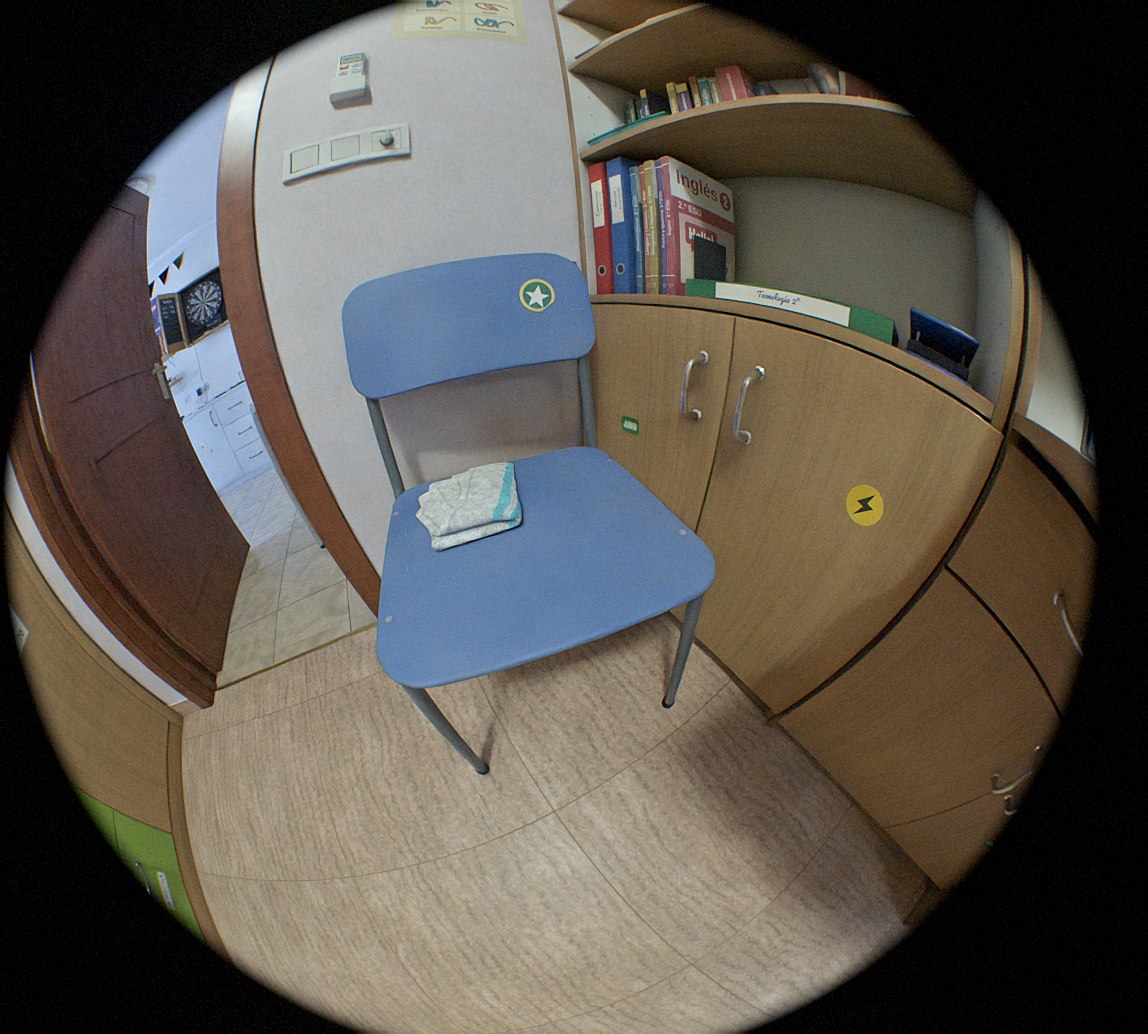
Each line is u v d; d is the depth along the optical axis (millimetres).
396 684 676
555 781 496
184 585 573
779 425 329
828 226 228
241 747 440
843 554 297
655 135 212
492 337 433
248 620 806
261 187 129
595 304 562
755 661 501
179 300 797
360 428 500
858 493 256
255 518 1376
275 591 925
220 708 512
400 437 553
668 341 425
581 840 391
